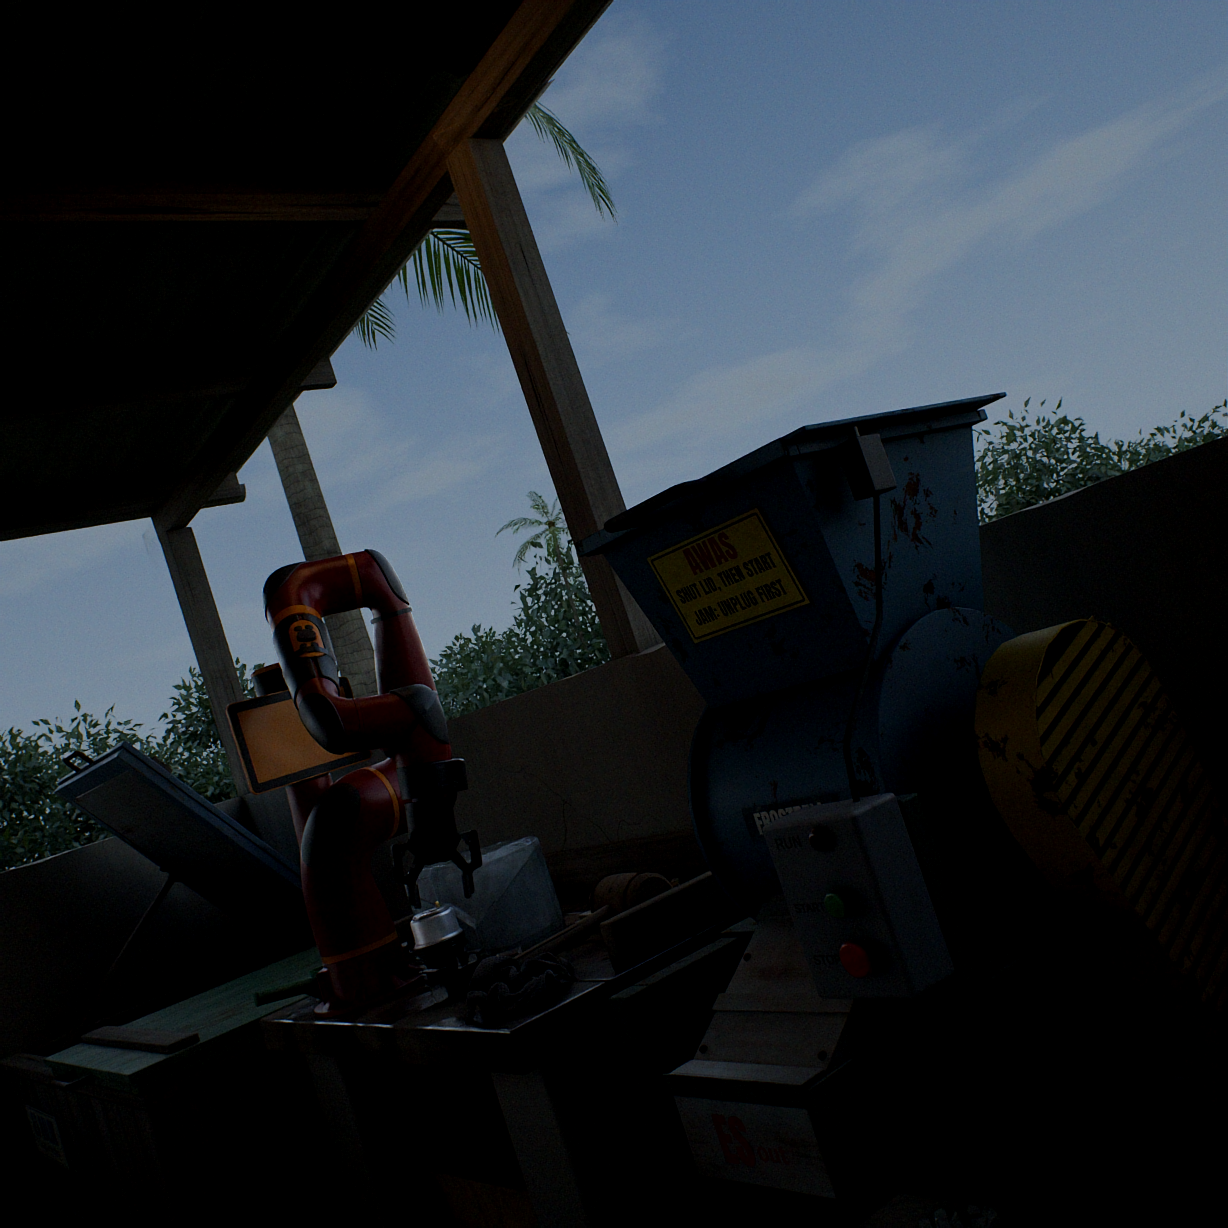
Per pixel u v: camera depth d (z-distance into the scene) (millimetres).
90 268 2818
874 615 1328
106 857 3795
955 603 1420
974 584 1447
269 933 3783
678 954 1760
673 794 2370
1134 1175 1437
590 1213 1624
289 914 3508
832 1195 1159
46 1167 3130
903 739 1288
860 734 1306
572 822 2647
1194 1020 1244
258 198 2702
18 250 2657
